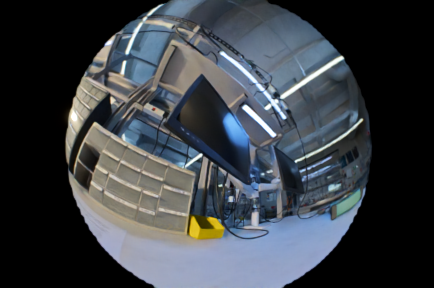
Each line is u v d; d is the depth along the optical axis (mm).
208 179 618
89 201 85
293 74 1860
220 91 678
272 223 619
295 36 1029
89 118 166
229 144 447
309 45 976
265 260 94
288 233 238
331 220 144
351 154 2294
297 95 2631
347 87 1072
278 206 1099
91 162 201
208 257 122
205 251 151
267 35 1330
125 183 213
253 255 126
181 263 82
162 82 591
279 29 1052
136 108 476
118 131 366
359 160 1581
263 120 825
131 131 4176
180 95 678
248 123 898
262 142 1090
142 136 4991
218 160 344
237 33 1330
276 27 1029
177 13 739
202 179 612
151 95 598
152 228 208
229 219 674
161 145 5104
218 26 1317
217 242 229
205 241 228
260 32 1307
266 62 1977
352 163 2110
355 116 1389
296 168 875
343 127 2730
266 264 78
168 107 777
